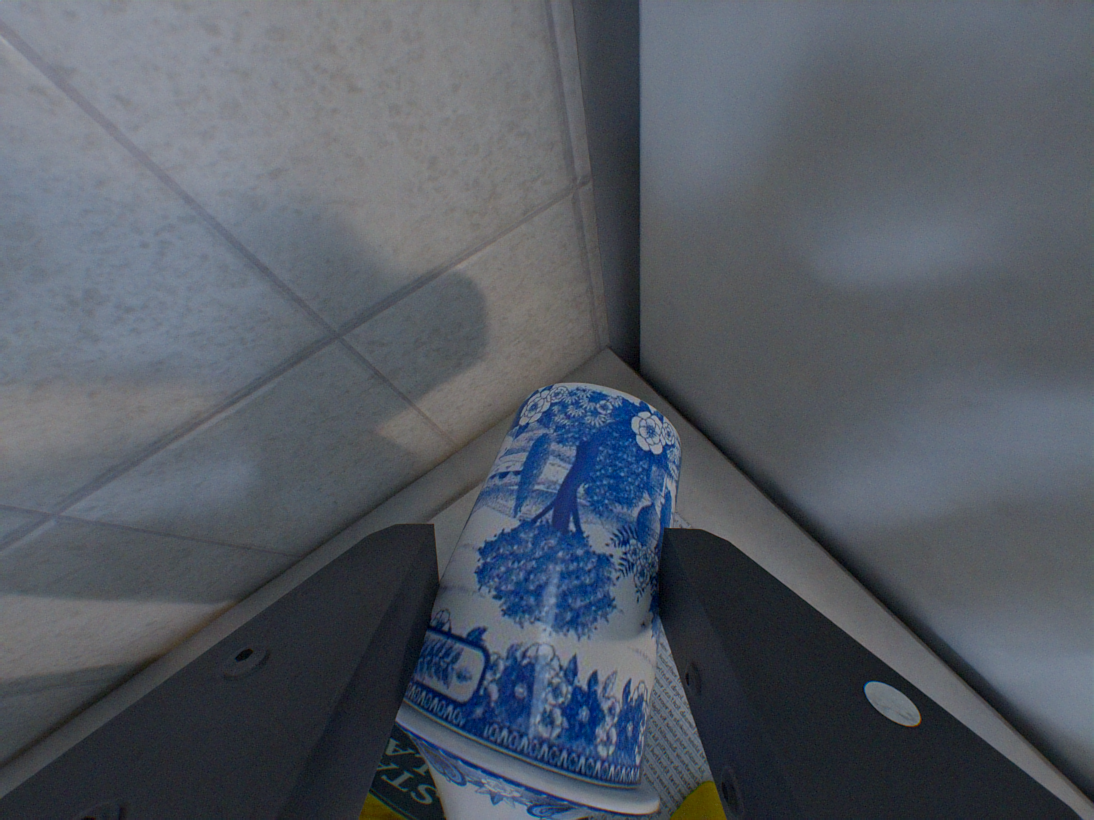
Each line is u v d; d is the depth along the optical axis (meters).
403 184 0.157
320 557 0.296
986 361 0.109
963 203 0.093
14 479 0.151
